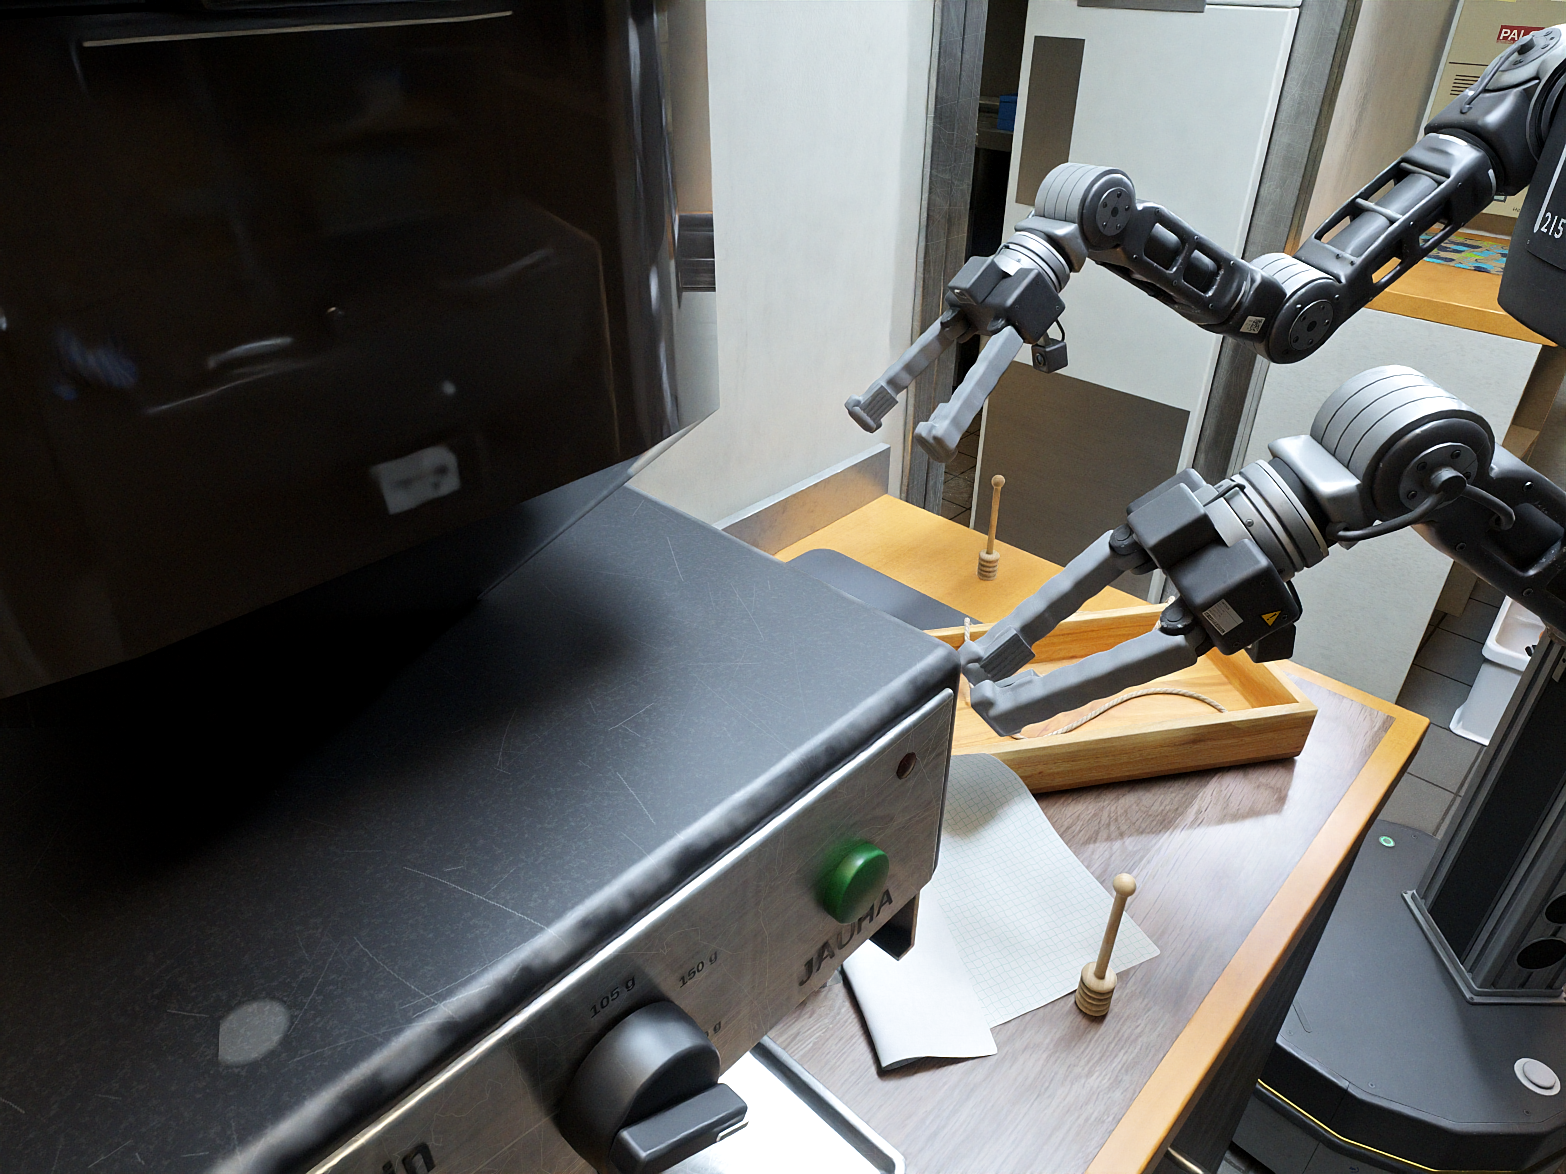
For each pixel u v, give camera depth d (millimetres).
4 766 283
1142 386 2072
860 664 323
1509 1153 1182
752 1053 558
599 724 298
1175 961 632
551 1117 250
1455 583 2475
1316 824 729
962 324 904
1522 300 956
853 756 300
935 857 377
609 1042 250
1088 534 2303
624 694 310
